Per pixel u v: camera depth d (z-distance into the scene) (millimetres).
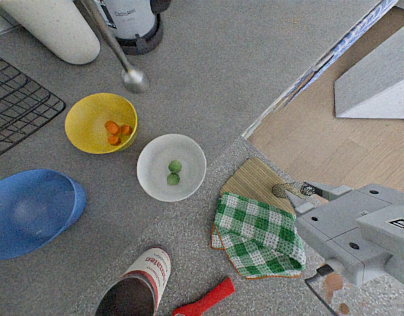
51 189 320
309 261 301
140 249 306
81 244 310
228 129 367
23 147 358
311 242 197
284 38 428
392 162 1274
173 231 313
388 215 137
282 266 262
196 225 316
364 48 1520
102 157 352
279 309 285
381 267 163
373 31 1555
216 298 271
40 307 291
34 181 301
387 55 1115
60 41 359
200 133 365
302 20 439
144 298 264
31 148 357
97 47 410
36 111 379
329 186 239
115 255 305
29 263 306
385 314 288
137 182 338
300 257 240
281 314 284
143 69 409
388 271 163
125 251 306
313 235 185
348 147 1305
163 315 283
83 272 300
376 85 1122
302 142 1319
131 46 407
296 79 399
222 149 355
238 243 282
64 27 346
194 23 443
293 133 1339
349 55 1510
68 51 378
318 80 1460
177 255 303
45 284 298
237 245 283
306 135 1334
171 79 402
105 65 411
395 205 143
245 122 372
